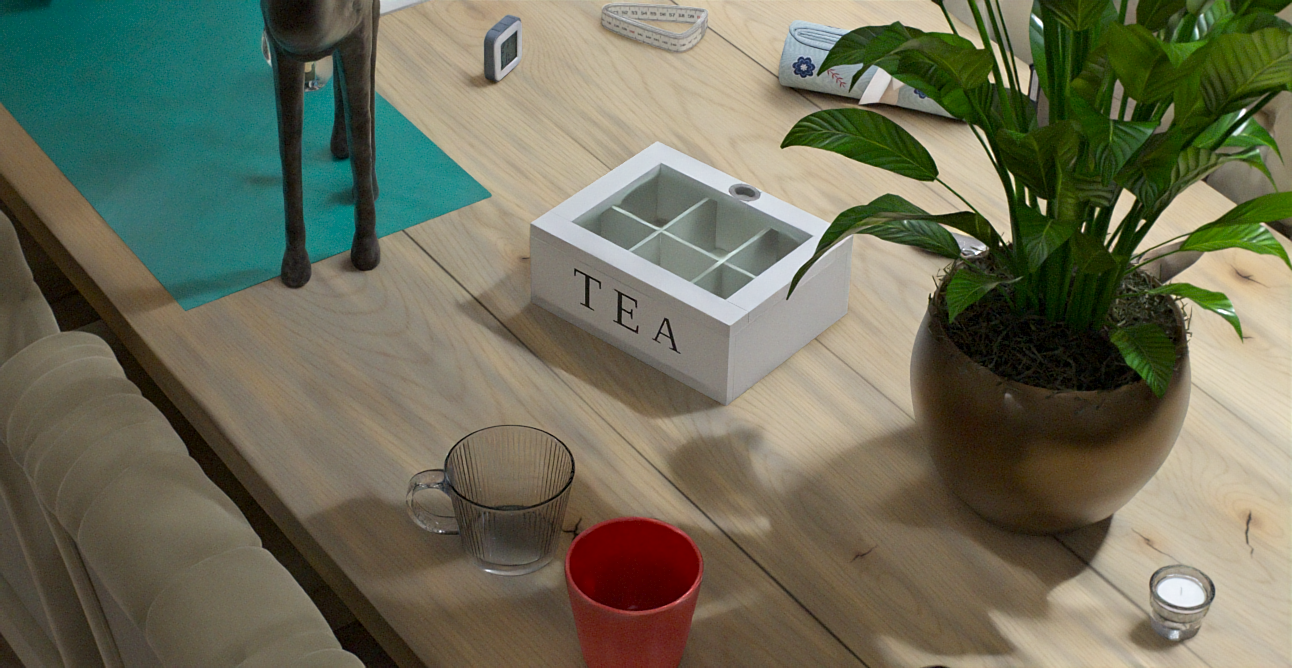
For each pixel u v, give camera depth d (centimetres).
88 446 182.7
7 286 209.4
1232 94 178.4
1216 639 199.1
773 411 221.2
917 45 180.7
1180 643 198.7
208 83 262.5
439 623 199.5
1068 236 182.9
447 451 216.2
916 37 188.2
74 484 180.8
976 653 197.7
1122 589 203.7
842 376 225.3
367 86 221.1
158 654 171.4
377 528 208.2
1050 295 197.4
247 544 175.1
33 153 251.8
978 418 197.2
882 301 234.2
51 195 245.9
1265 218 191.1
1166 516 210.8
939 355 199.8
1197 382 225.4
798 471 214.9
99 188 246.8
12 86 261.7
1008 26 272.4
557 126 256.9
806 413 221.1
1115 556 206.8
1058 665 196.7
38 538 225.9
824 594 202.8
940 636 199.1
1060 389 194.6
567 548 206.7
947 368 198.9
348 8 208.2
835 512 210.8
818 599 202.4
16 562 242.2
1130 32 178.2
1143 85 182.0
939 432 201.2
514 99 260.9
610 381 224.2
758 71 266.0
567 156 252.6
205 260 237.5
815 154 253.6
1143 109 192.6
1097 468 196.8
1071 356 196.8
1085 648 198.2
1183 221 245.5
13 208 249.5
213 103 259.4
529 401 221.8
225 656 166.4
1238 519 210.6
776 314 222.1
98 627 209.0
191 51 267.6
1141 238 194.9
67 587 231.1
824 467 215.3
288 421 219.0
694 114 259.1
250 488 216.6
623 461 215.5
